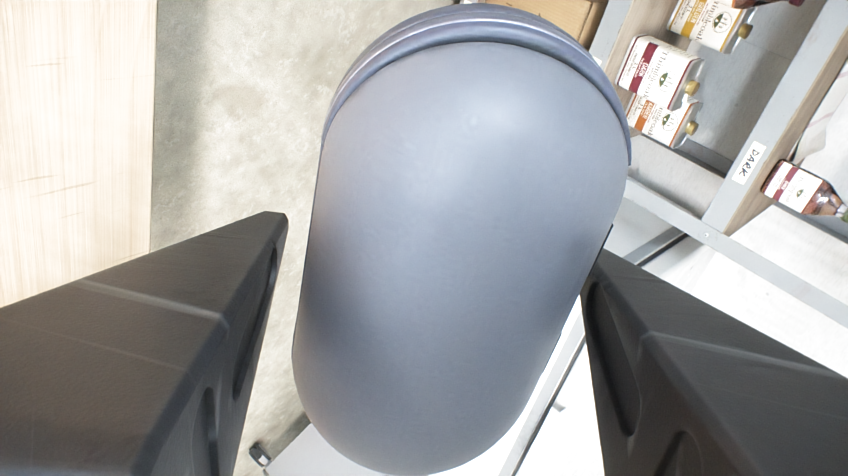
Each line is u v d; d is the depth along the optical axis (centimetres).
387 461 9.6
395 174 6.9
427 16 7.4
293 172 167.2
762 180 131.5
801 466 5.5
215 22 128.1
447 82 6.8
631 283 9.2
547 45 7.1
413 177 6.9
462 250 7.2
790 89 118.5
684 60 137.1
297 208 176.0
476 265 7.3
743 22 144.6
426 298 7.6
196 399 5.8
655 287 9.1
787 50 156.3
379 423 9.0
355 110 7.2
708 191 177.4
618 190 7.6
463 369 8.3
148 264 7.9
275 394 219.8
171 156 137.8
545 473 167.9
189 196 147.1
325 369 8.9
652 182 187.7
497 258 7.3
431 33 7.0
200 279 7.6
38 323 6.2
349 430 9.3
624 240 150.6
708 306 8.7
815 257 163.3
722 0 133.0
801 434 6.0
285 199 170.6
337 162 7.4
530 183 6.8
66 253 27.8
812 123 134.4
